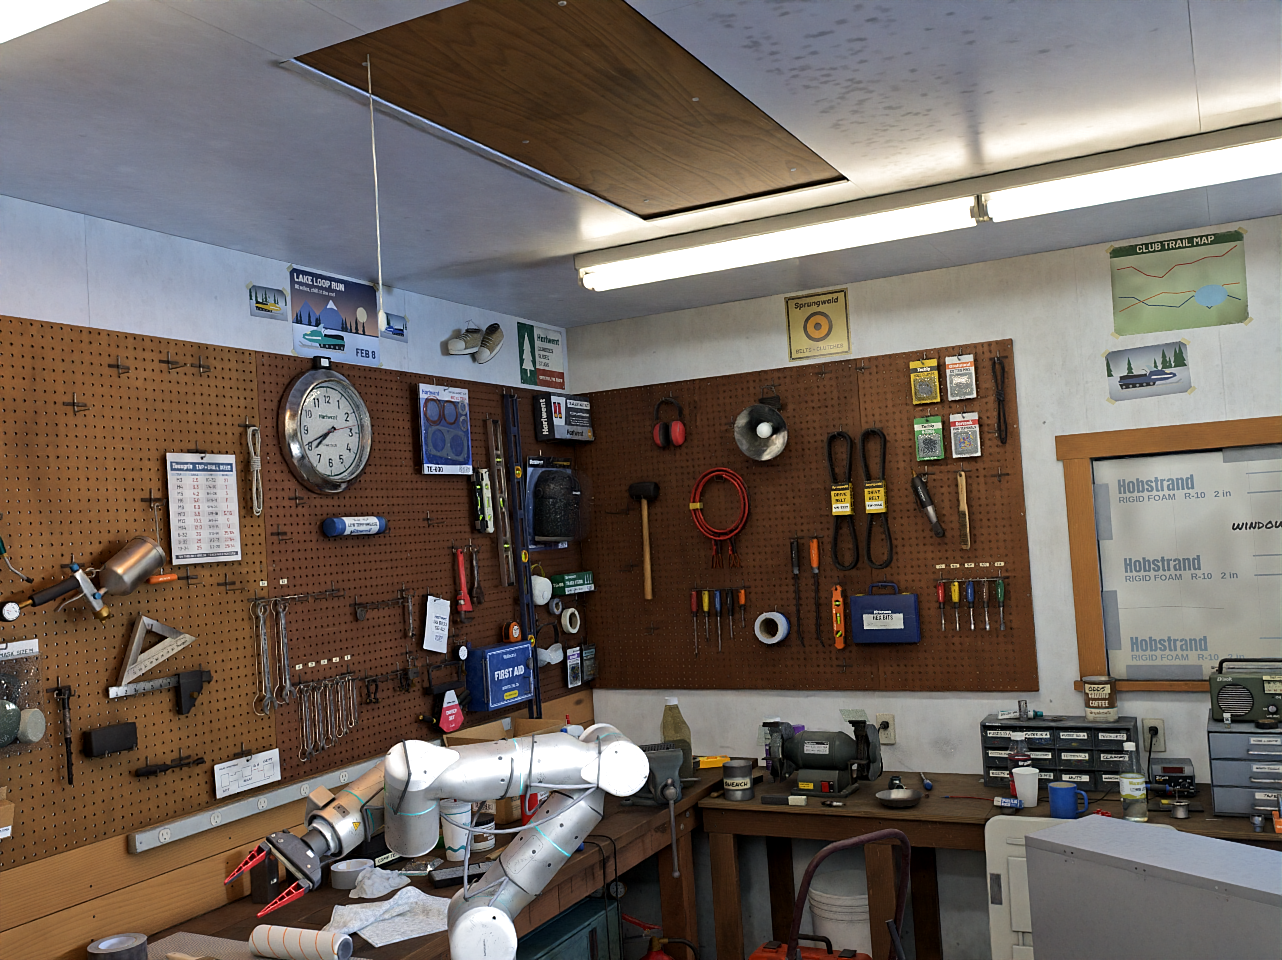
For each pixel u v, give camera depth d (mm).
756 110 2424
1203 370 3745
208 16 1831
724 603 4489
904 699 4190
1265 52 2275
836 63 2189
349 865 3179
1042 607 3972
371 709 3574
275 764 3184
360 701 3533
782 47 2098
